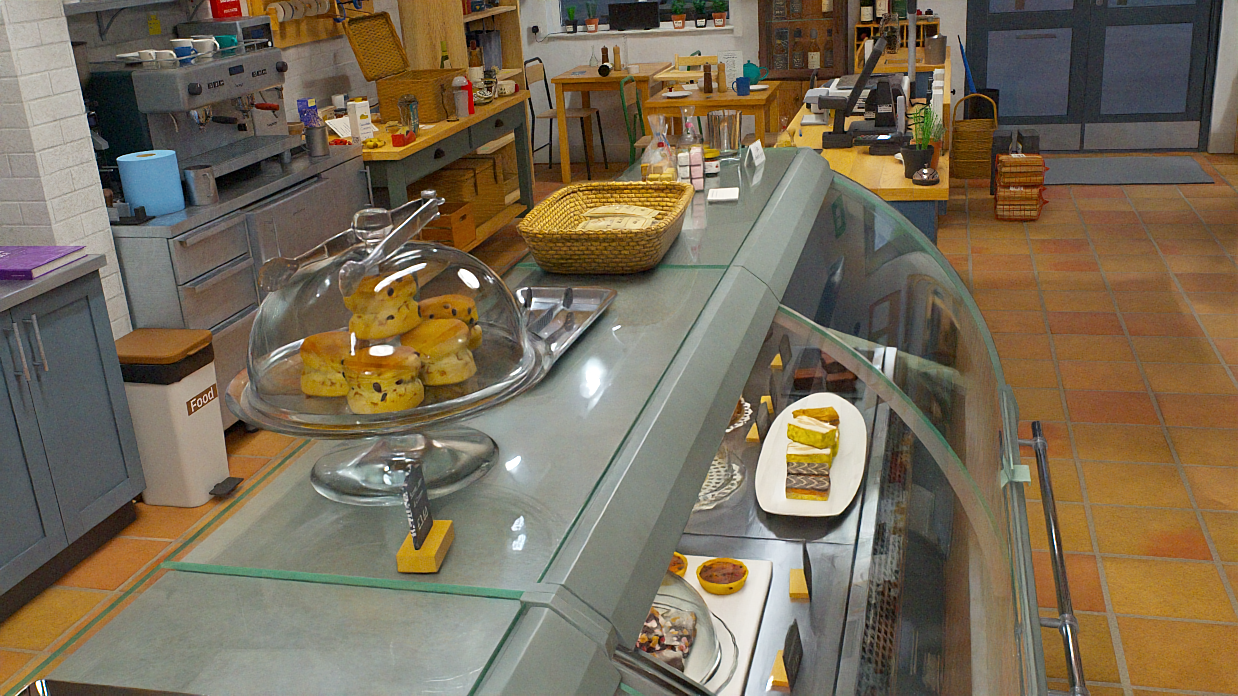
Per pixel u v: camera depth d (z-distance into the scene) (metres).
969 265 5.972
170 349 3.801
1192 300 5.254
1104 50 8.065
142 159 3.998
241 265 4.241
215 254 4.145
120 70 4.231
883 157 4.178
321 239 4.746
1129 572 3.218
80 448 3.569
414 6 6.882
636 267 1.788
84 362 3.576
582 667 0.909
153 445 3.895
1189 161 7.782
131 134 4.274
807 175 2.447
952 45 8.207
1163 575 3.193
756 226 2.021
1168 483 3.677
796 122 4.967
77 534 3.554
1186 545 3.329
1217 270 5.630
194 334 3.932
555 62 8.955
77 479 3.560
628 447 1.213
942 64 6.368
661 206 2.048
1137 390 4.365
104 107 4.264
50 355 3.439
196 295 4.046
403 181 5.303
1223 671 2.791
